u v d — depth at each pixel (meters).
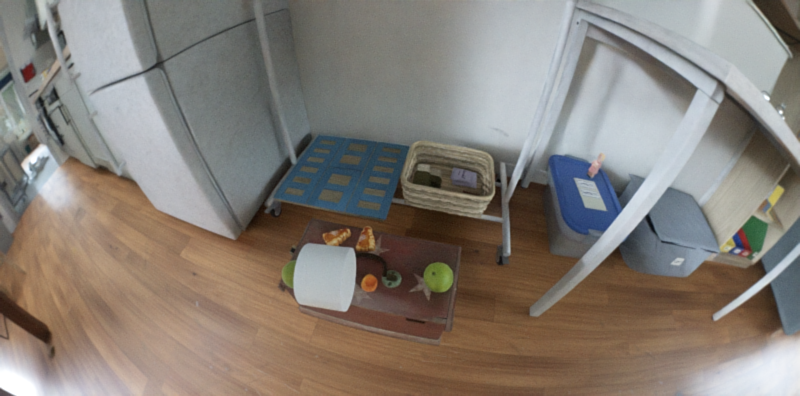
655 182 0.299
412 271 0.619
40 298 0.445
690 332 0.581
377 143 1.102
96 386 0.363
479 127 1.024
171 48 0.402
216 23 0.504
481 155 0.932
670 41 0.208
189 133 0.557
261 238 0.894
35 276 0.503
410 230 0.943
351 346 0.665
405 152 1.057
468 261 0.861
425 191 0.805
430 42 0.816
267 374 0.584
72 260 0.674
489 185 0.839
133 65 0.336
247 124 0.778
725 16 0.107
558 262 0.854
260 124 0.846
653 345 0.591
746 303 0.564
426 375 0.617
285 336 0.667
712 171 0.731
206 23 0.472
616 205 0.762
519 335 0.685
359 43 0.866
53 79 0.473
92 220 0.872
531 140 0.703
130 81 0.375
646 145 0.823
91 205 0.949
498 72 0.837
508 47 0.759
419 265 0.630
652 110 0.711
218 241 0.871
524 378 0.596
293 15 0.806
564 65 0.739
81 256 0.706
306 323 0.701
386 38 0.835
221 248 0.851
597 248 0.451
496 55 0.793
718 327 0.548
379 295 0.575
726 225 0.665
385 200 0.879
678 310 0.660
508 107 0.926
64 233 0.770
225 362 0.585
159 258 0.788
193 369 0.546
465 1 0.680
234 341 0.634
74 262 0.670
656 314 0.670
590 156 0.963
